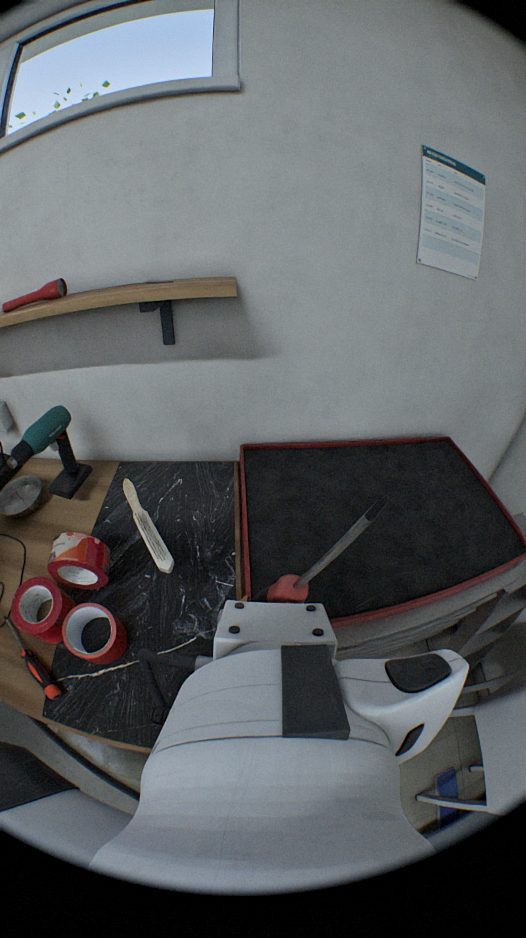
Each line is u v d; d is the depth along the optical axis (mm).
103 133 304
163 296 380
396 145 325
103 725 220
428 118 262
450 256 456
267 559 459
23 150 278
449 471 620
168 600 437
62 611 343
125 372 616
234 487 687
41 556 478
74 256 454
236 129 331
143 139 328
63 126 270
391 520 513
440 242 440
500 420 738
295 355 608
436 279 495
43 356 575
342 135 329
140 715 250
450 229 418
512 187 307
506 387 659
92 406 664
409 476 617
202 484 693
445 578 381
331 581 415
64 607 353
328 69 225
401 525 499
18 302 412
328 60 207
